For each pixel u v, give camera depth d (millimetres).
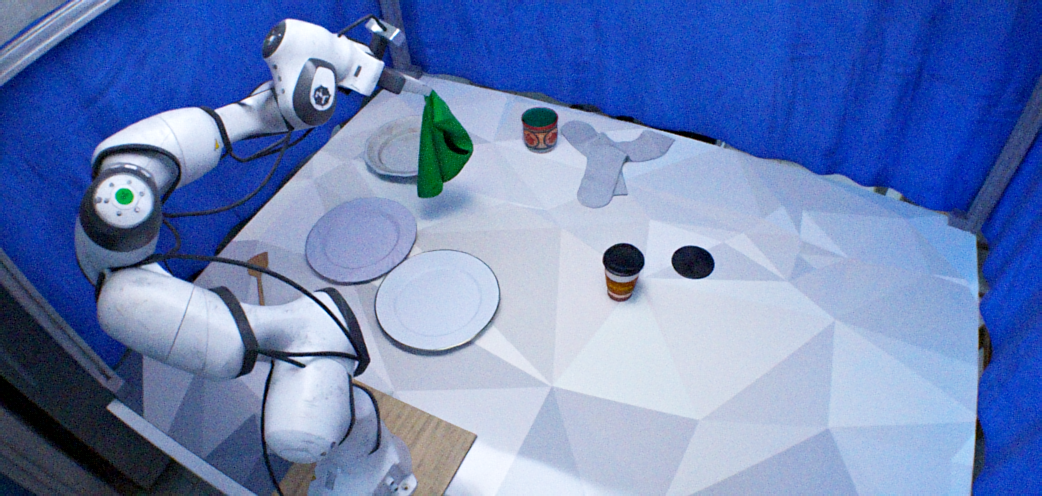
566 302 1326
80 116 1037
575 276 1370
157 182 770
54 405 1354
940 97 1260
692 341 1245
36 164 979
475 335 1256
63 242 1087
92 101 1044
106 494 1528
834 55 1314
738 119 1560
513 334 1281
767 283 1328
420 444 1120
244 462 1112
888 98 1316
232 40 1315
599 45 1604
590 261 1396
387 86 1097
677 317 1285
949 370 1150
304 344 806
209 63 1269
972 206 1361
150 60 1148
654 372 1204
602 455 1099
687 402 1157
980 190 1327
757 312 1281
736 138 1604
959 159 1317
